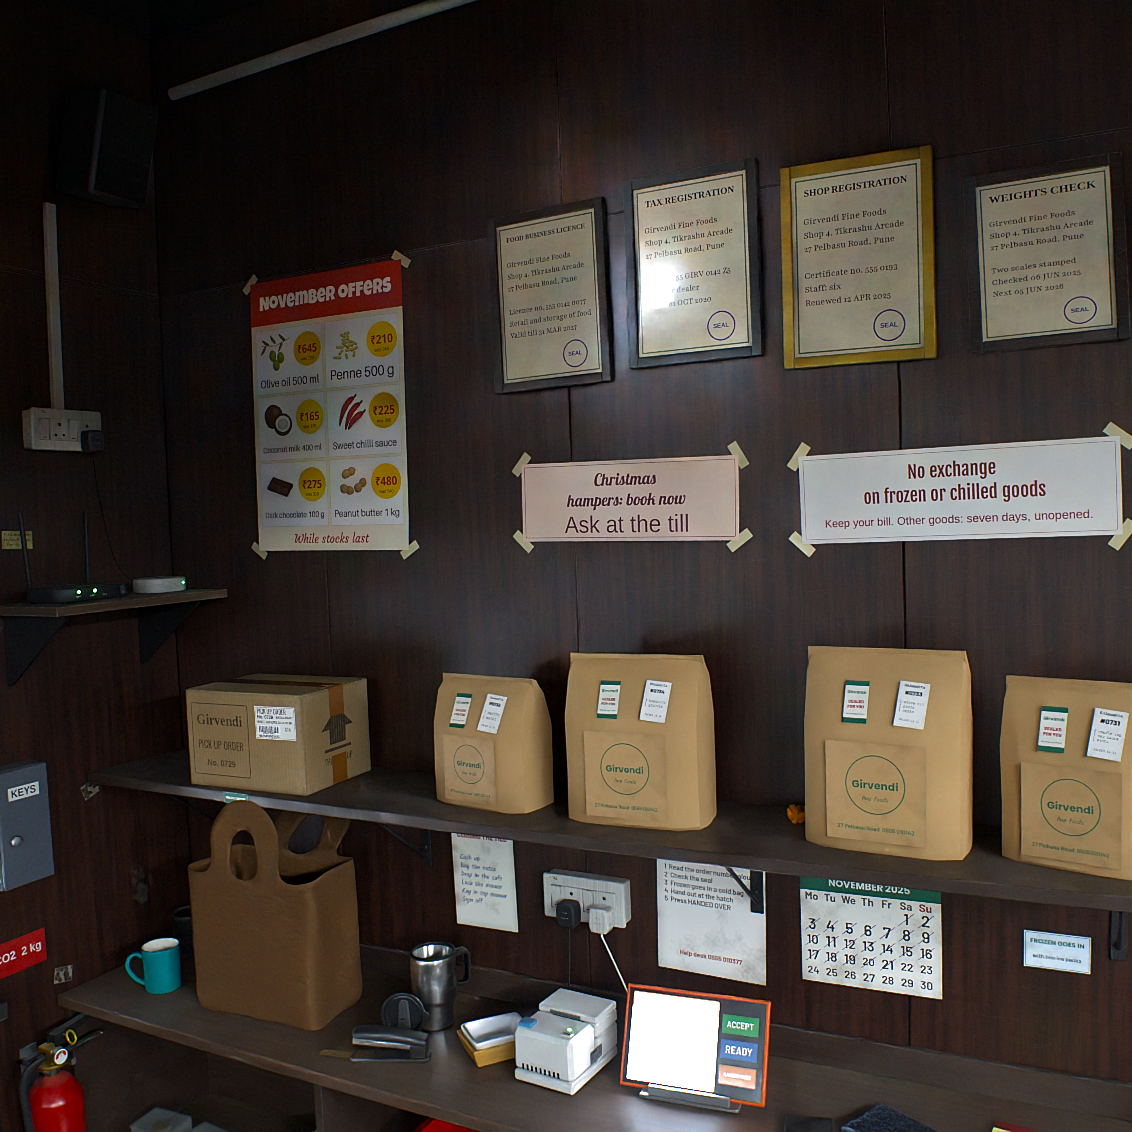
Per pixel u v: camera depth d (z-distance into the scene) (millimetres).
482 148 2049
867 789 1565
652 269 1889
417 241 2132
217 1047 1978
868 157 1695
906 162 1675
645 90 1886
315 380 2271
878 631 1754
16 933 2126
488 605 2105
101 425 2335
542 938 2094
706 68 1830
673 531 1911
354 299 2212
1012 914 1679
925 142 1670
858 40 1707
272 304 2318
